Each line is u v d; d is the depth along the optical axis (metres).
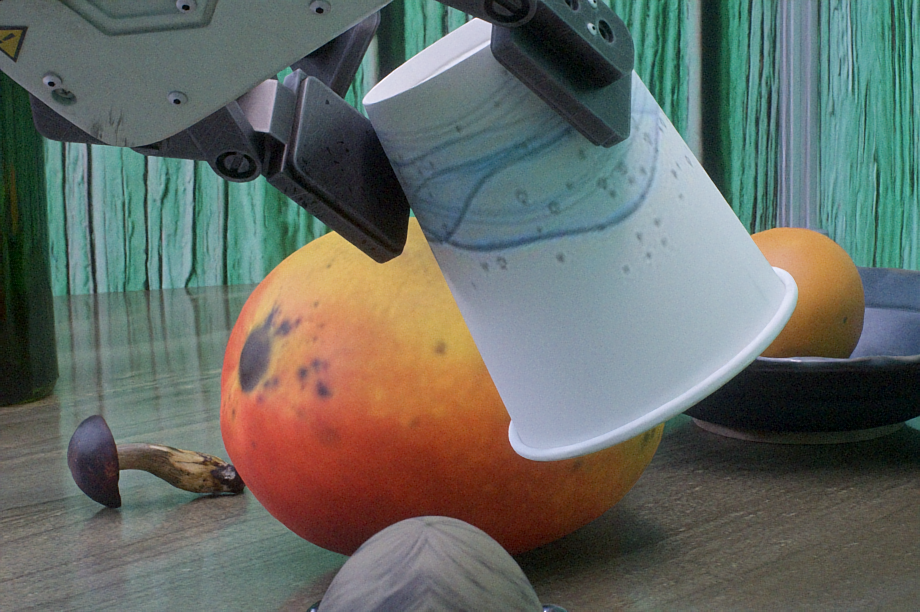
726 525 0.680
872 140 1.220
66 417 0.863
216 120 0.426
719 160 1.300
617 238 0.432
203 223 1.211
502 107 0.426
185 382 0.933
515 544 0.614
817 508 0.699
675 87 1.283
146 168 1.195
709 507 0.703
